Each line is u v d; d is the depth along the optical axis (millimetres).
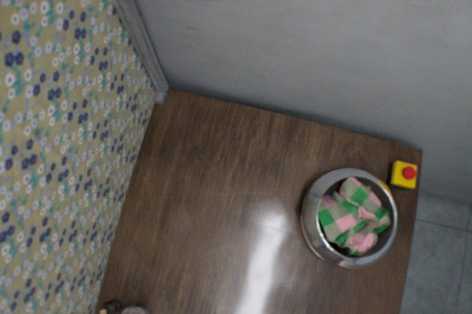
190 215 935
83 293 768
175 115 1007
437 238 1636
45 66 450
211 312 870
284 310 872
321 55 772
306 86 942
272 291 885
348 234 828
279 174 965
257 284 890
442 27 558
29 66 414
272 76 938
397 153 982
